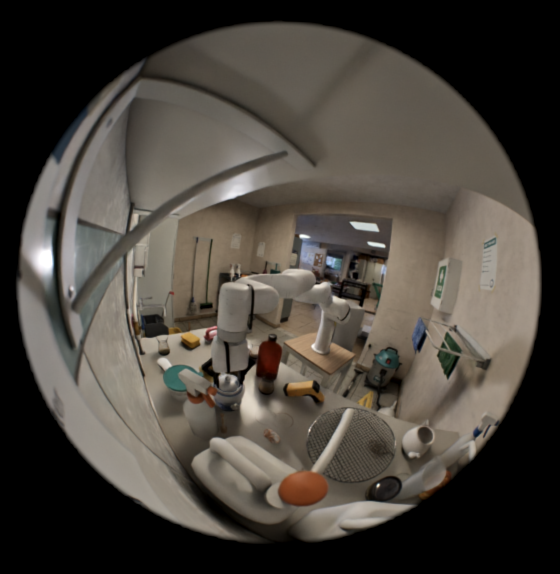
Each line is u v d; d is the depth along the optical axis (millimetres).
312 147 115
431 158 62
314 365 818
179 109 55
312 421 400
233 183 230
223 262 2974
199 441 255
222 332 345
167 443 190
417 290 1488
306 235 6292
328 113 66
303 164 144
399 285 1650
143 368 440
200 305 2788
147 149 97
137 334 492
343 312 764
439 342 878
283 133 100
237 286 346
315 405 477
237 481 87
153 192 247
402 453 186
